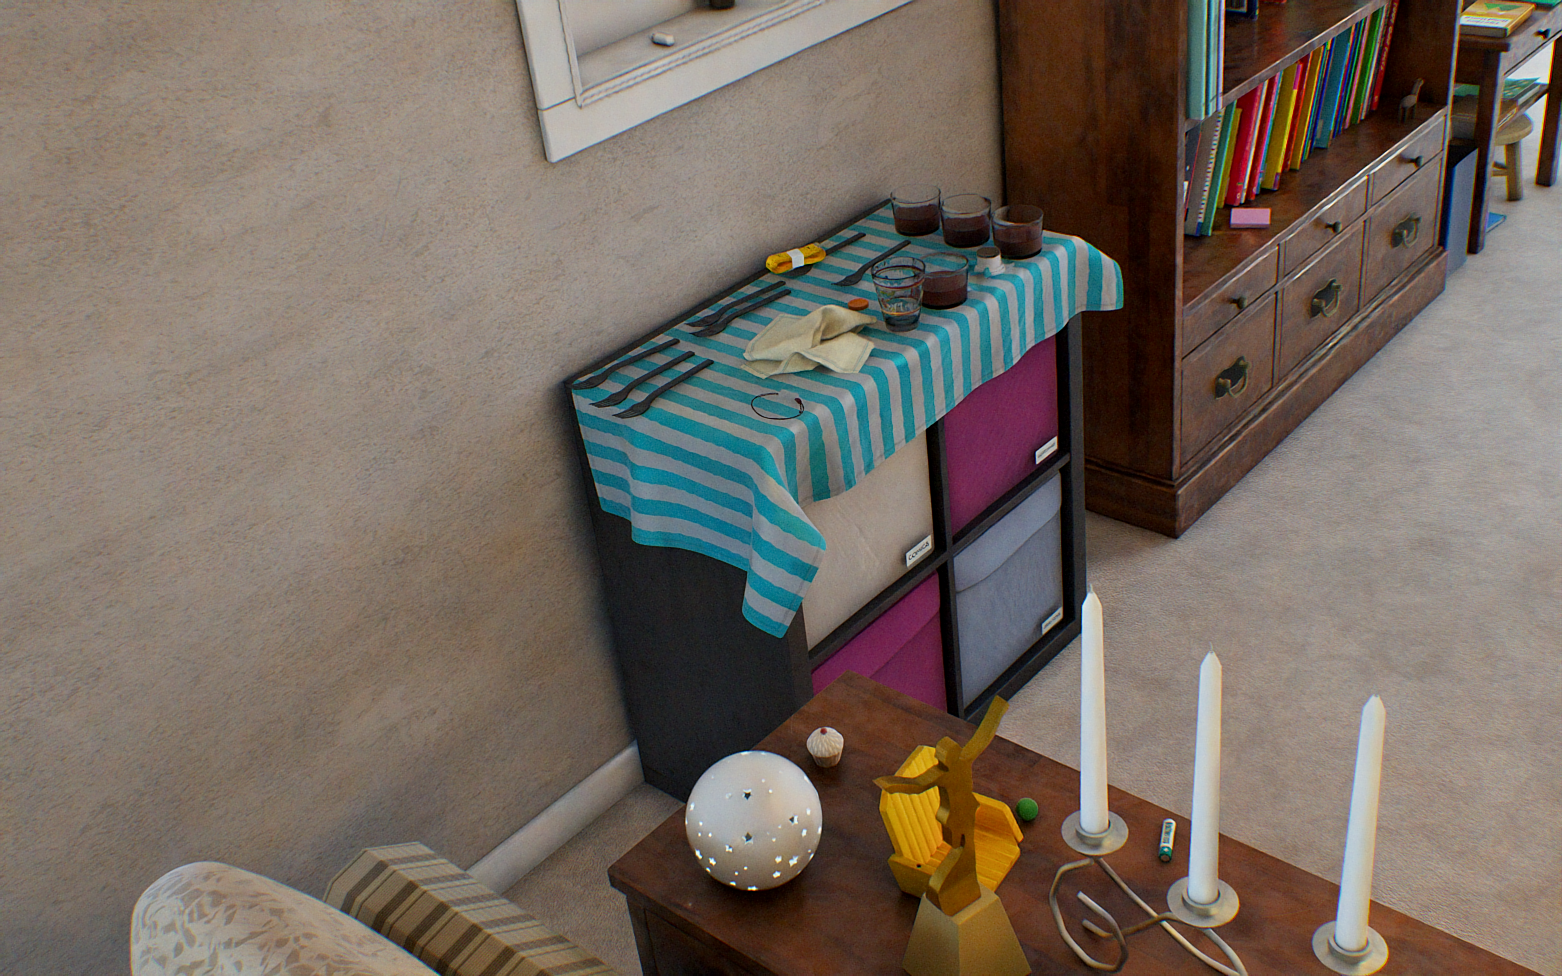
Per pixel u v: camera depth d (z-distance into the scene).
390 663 2.311
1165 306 3.010
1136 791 2.641
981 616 2.755
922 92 2.878
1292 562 3.124
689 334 2.475
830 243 2.711
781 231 2.694
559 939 1.454
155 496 1.961
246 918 1.283
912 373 2.354
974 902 1.286
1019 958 1.315
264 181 1.957
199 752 2.108
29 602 1.877
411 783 2.404
